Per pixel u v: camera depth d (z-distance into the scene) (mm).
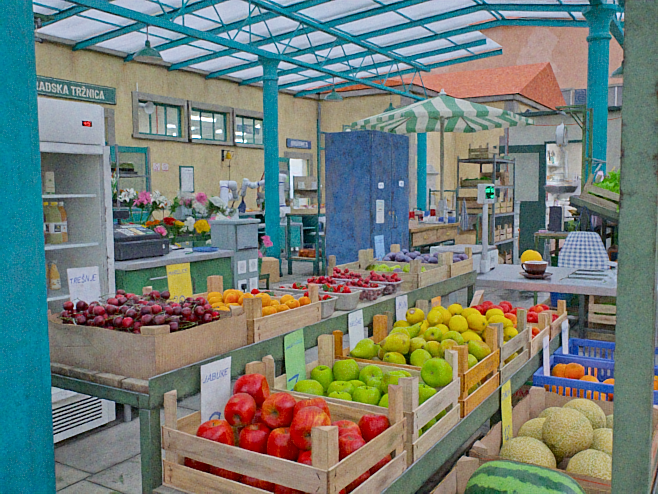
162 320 1302
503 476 1322
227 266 4069
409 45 12024
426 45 12634
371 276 2325
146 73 11957
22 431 1174
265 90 9154
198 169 13237
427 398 1447
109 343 1327
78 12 8804
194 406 3734
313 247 13625
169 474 1270
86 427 3288
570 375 2264
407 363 1842
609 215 4705
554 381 2124
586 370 2348
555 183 12594
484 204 3062
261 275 7576
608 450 1679
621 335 750
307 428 1131
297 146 16235
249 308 1544
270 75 9120
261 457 1133
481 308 2648
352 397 1508
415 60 13764
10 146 1133
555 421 1681
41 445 1215
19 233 1156
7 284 1144
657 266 753
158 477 1276
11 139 1134
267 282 7705
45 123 2983
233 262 4218
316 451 1073
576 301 5931
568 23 10525
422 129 9007
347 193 5871
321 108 16993
